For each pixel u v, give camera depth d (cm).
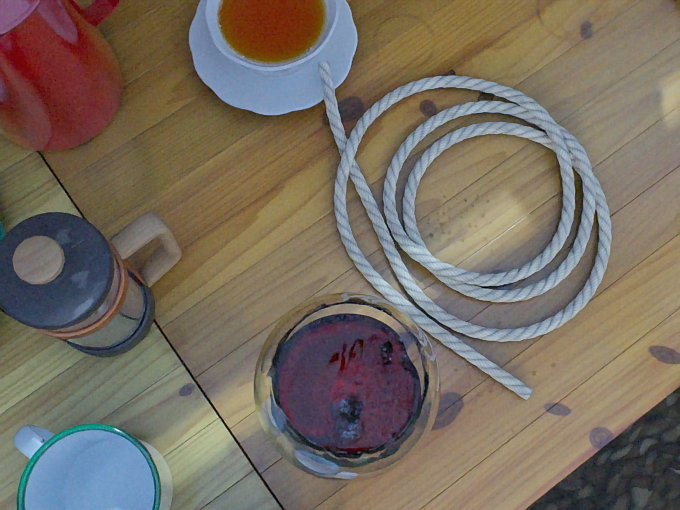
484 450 63.2
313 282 66.1
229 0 66.4
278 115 69.6
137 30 71.2
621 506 149.3
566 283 66.6
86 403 63.2
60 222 51.8
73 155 68.2
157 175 68.0
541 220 67.9
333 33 70.5
